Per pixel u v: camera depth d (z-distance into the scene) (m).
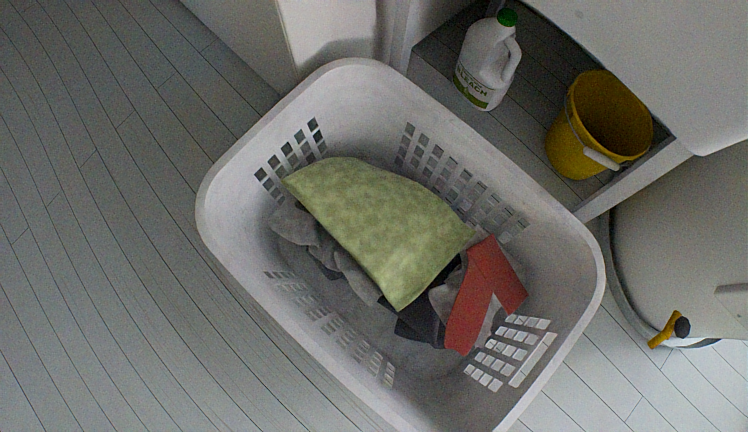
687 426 0.731
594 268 0.572
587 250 0.584
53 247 0.829
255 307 0.812
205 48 1.001
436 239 0.716
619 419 0.742
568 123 0.765
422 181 0.898
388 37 0.833
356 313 0.810
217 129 0.927
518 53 0.743
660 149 0.420
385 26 0.785
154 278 0.821
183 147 0.913
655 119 0.971
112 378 0.745
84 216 0.857
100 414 0.717
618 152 0.830
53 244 0.832
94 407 0.721
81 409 0.717
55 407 0.714
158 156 0.906
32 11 1.075
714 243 0.511
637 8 0.292
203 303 0.810
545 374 0.521
